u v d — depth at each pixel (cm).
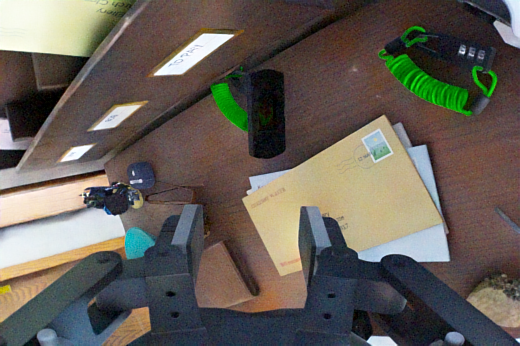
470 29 28.0
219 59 28.4
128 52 22.5
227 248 54.2
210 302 60.1
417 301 11.2
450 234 33.3
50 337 9.0
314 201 42.4
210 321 10.3
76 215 192.5
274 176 46.2
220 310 10.9
